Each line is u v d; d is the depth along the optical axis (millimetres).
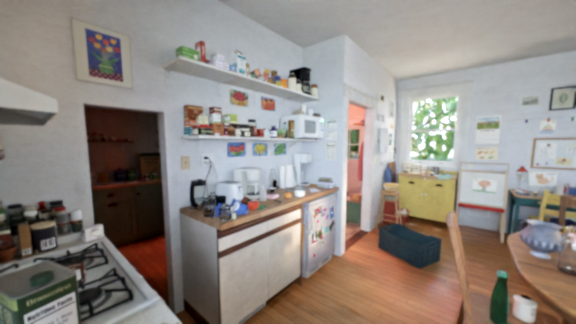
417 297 2091
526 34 2603
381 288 2222
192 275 1775
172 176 1786
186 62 1555
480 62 3487
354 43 2814
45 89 1230
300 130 2530
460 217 3993
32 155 1210
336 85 2713
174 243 1833
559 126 3187
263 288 1844
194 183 1719
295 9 2125
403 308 1951
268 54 2509
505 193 3283
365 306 1974
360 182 6195
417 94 4274
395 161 4640
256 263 1762
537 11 2154
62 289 455
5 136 1136
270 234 1872
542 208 2730
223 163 2146
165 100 1709
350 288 2222
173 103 1756
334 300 2050
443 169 4102
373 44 2865
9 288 432
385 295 2119
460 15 2222
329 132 2823
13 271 489
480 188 3471
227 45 2096
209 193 2051
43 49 1215
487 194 3411
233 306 1611
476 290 2193
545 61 3225
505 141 3557
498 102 3574
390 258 2810
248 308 1727
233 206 1787
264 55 2464
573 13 2187
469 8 2108
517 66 3409
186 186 1880
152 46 1618
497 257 2836
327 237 2596
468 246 3143
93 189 2783
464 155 3883
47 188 1261
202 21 1894
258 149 2483
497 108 3587
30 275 475
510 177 3551
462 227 3867
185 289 1882
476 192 3496
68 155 1318
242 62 1912
